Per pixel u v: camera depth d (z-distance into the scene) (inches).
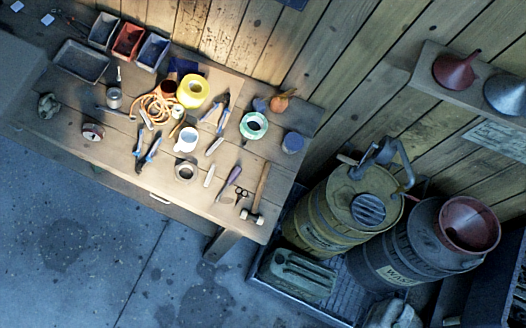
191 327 113.63
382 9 69.94
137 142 91.52
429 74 68.61
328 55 82.18
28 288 116.40
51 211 122.58
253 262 117.61
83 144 91.35
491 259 91.21
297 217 105.74
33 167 126.39
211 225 110.30
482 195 94.19
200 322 114.00
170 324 113.83
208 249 111.48
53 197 123.77
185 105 91.94
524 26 62.46
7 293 116.01
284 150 90.55
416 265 90.44
